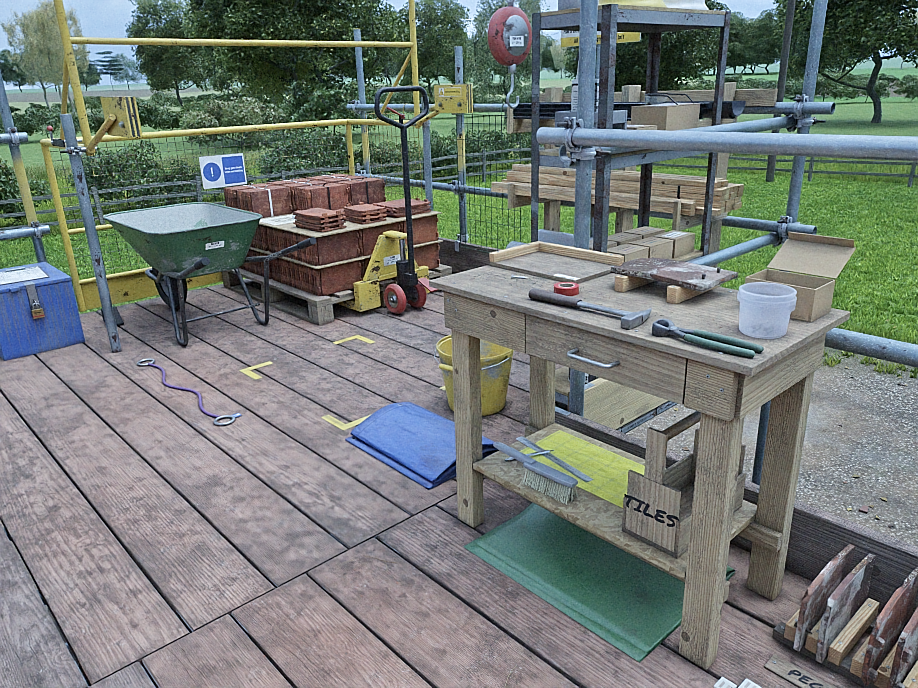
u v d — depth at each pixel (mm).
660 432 1547
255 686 1582
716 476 1430
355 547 2042
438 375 3220
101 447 2675
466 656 1643
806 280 1564
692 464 1858
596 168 2337
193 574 1954
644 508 1635
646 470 1602
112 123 3051
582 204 2148
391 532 2104
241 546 2066
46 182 21118
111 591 1900
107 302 3556
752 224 3248
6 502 2335
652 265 1752
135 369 3415
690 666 1595
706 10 2493
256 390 3128
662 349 1402
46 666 1662
